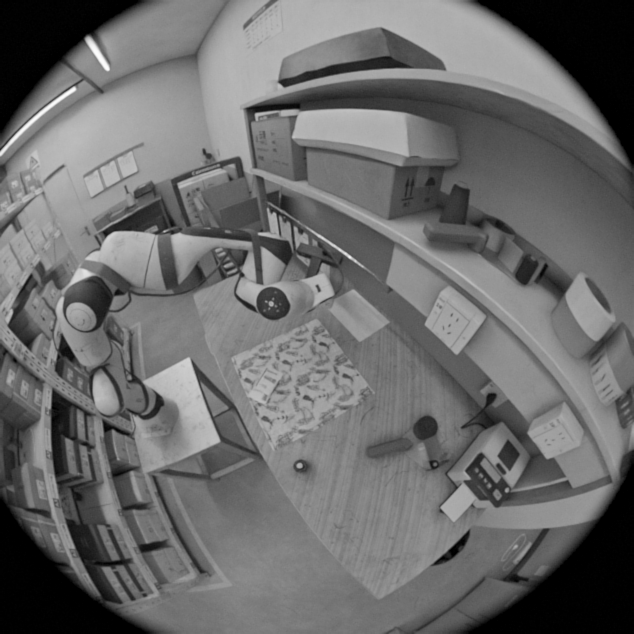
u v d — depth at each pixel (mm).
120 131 1316
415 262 386
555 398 185
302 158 567
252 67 706
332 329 889
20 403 300
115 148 1424
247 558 756
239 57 706
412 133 261
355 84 266
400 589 509
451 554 464
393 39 135
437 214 442
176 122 1679
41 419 400
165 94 1314
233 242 427
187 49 866
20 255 458
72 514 353
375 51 161
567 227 206
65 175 1161
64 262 983
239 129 1275
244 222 1089
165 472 663
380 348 818
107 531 355
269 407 694
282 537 876
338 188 484
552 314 224
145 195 1870
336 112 335
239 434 1342
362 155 361
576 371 156
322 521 448
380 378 740
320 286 562
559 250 246
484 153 300
